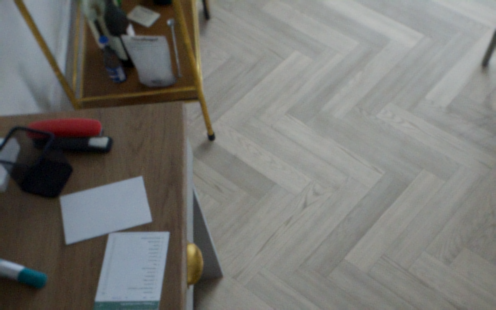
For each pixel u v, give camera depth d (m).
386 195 1.951
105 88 1.979
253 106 2.181
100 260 1.006
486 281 1.775
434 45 2.295
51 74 2.020
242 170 2.032
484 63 2.217
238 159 2.058
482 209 1.906
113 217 1.047
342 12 2.416
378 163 2.021
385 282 1.788
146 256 1.004
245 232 1.903
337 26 2.377
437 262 1.815
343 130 2.103
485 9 2.378
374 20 2.383
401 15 2.389
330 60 2.283
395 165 2.013
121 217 1.047
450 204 1.921
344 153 2.050
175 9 1.636
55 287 0.984
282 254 1.854
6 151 1.113
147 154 1.120
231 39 2.367
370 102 2.164
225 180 2.014
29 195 1.082
